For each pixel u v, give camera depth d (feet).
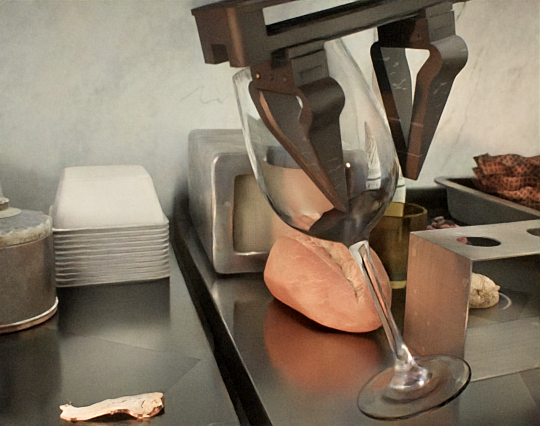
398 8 0.957
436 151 3.533
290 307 2.011
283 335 1.800
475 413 1.406
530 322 1.909
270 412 1.397
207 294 2.175
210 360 1.640
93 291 2.126
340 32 0.919
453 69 1.021
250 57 0.837
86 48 2.914
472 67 3.481
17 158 2.936
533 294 2.164
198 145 2.594
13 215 1.823
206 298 2.202
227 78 3.123
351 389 1.503
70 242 2.158
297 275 1.828
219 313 1.958
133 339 1.758
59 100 2.931
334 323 1.795
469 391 1.502
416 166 1.103
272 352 1.691
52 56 2.882
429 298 1.639
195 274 2.460
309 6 3.158
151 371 1.576
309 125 0.899
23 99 2.888
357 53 3.280
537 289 2.214
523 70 3.573
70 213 2.148
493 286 2.075
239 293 2.129
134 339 1.758
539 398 1.475
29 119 2.913
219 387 1.502
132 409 1.373
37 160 2.962
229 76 3.124
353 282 1.780
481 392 1.498
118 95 2.999
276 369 1.596
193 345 1.726
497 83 3.546
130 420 1.357
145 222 2.227
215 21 0.851
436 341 1.622
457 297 1.528
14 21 2.808
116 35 2.938
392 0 0.967
